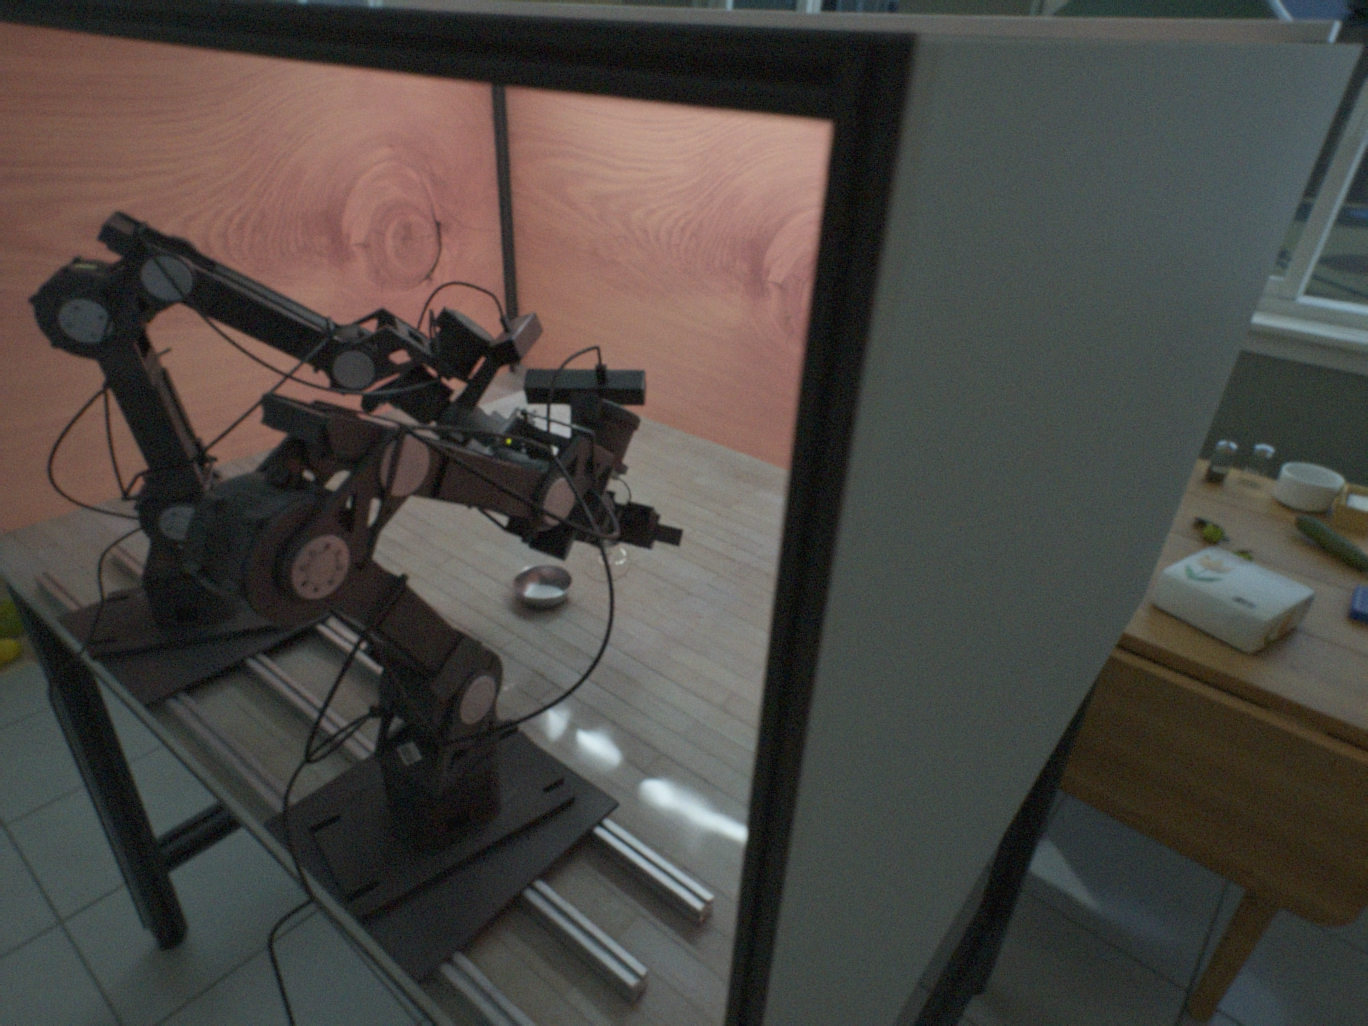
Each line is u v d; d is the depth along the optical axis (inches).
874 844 16.11
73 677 52.04
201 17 14.86
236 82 49.60
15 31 41.67
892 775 15.37
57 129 44.07
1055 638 25.69
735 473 58.35
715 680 39.70
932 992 54.11
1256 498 69.57
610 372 34.59
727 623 43.55
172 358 51.91
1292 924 69.75
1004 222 10.15
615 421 31.72
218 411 55.14
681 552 49.27
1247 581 53.56
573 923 28.06
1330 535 62.03
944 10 91.20
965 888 29.16
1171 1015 62.77
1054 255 12.17
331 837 29.71
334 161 55.49
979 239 9.71
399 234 60.85
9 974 62.24
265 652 40.24
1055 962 65.81
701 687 39.24
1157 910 70.17
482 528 50.73
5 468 47.28
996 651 19.09
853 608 10.69
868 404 9.16
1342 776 46.91
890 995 23.97
